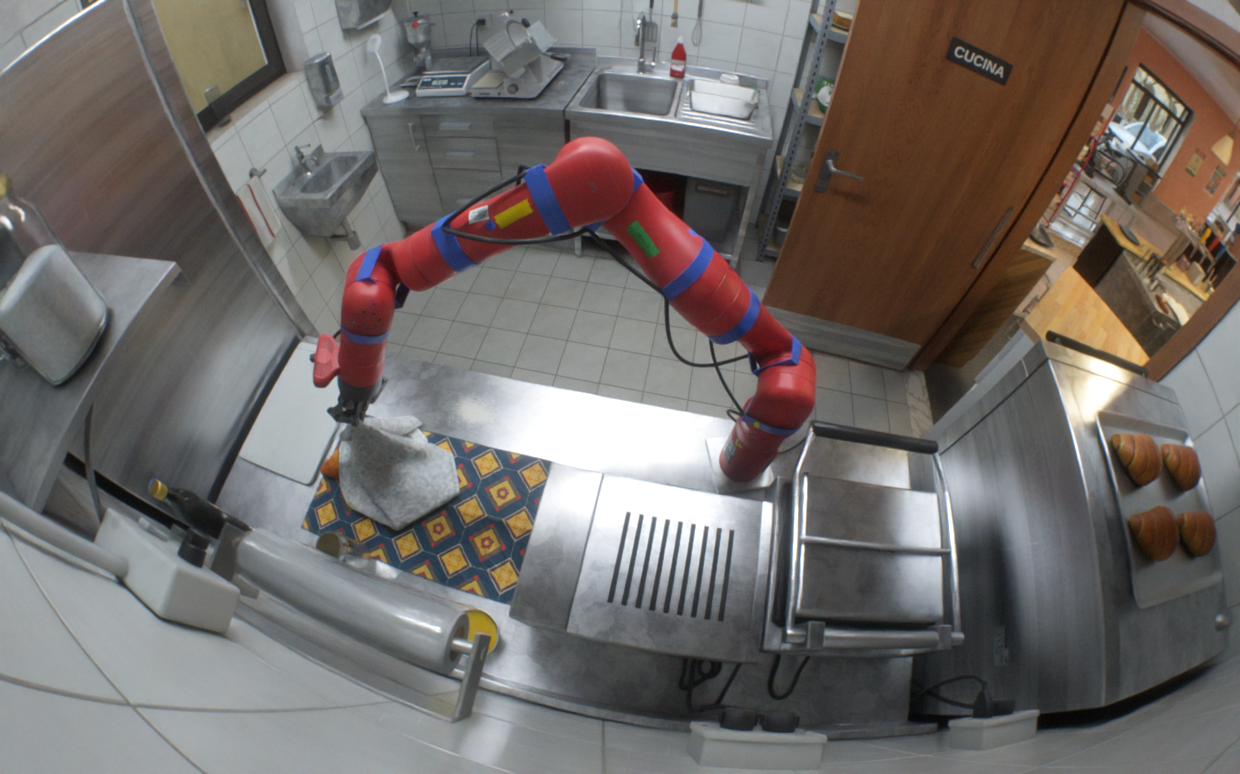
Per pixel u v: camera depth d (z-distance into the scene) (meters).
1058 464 0.499
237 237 0.820
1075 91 0.842
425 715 0.325
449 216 0.480
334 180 1.796
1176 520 0.329
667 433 0.972
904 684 0.657
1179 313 1.343
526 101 1.879
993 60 0.921
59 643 0.077
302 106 1.551
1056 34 0.743
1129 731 0.176
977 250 1.485
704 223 2.295
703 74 2.089
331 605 0.402
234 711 0.148
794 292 1.970
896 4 0.928
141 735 0.073
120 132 0.436
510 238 0.494
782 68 1.967
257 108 1.313
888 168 1.374
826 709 0.648
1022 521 0.554
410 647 0.391
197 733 0.103
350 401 0.679
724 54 1.986
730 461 0.860
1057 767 0.176
